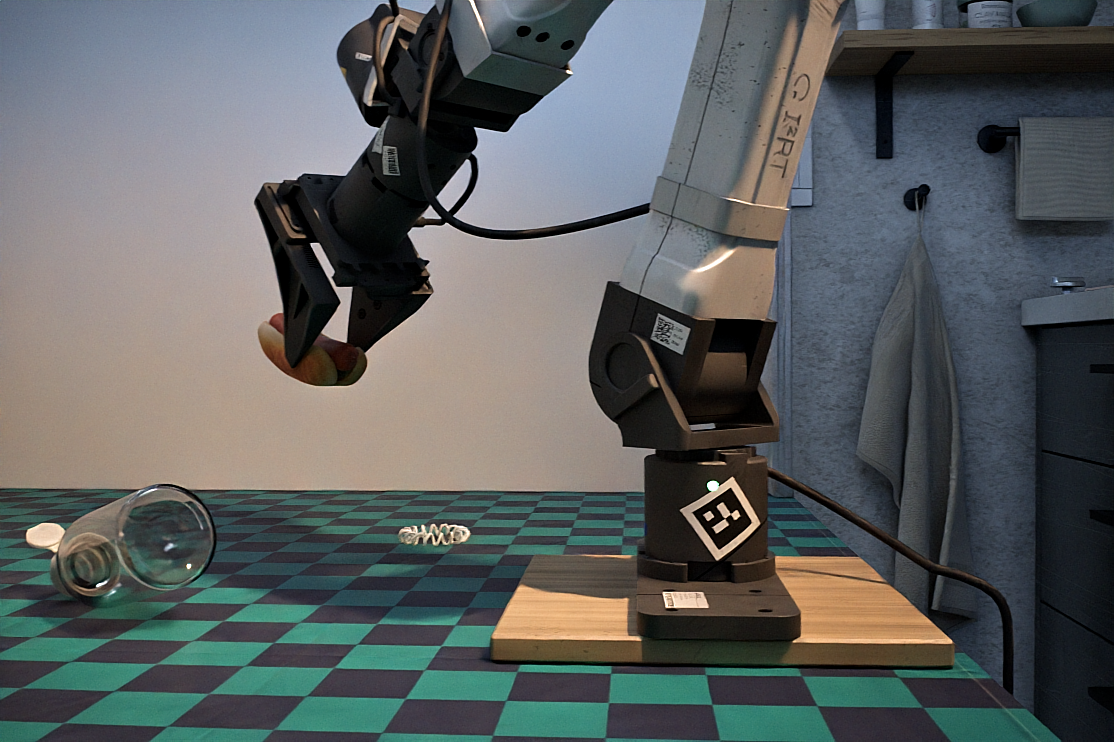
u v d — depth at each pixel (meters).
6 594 0.617
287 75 1.093
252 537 0.814
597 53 1.068
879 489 1.494
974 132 1.478
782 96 0.516
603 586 0.575
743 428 0.557
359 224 0.745
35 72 1.114
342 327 1.092
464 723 0.399
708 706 0.416
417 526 0.865
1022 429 1.479
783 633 0.464
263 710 0.414
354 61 0.739
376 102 0.732
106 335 1.112
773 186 0.533
